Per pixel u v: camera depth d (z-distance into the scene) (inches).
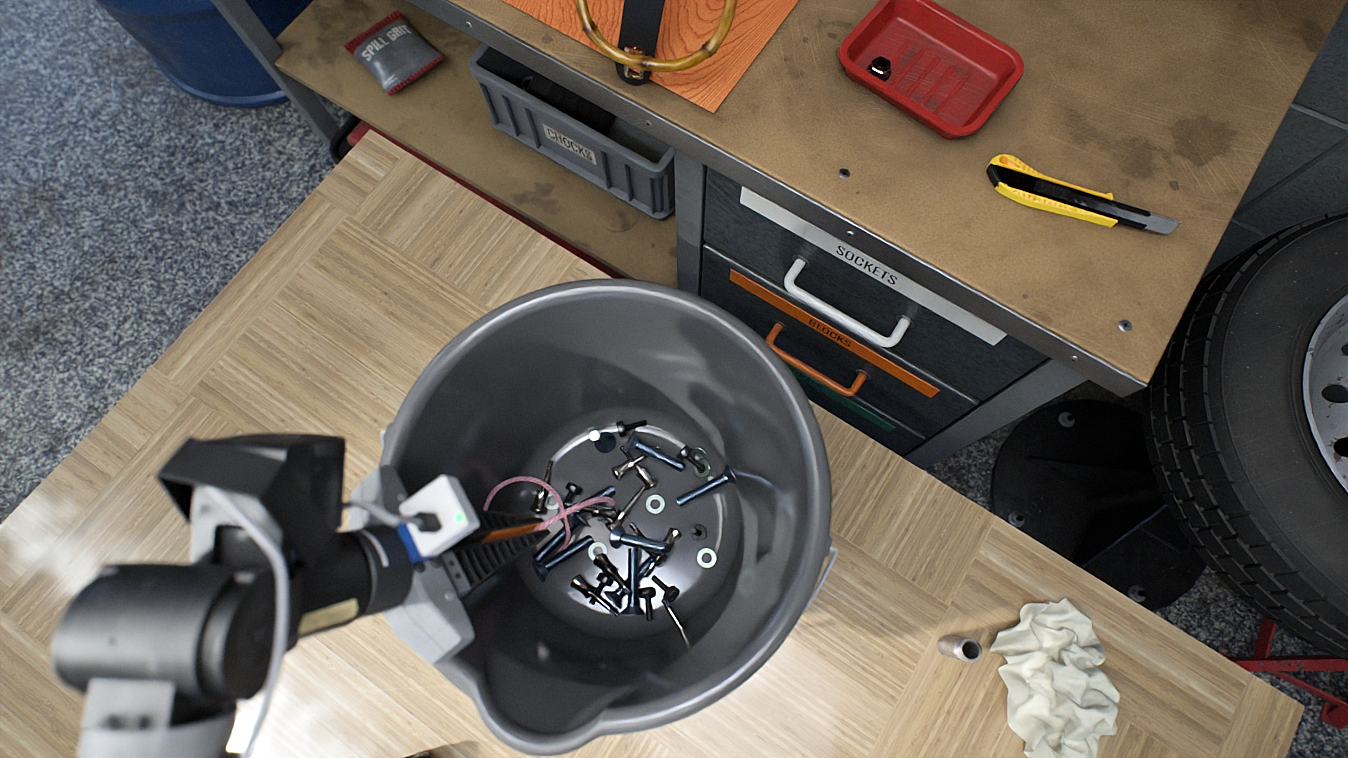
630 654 26.01
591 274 34.05
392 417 32.21
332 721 28.64
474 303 33.73
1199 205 27.16
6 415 61.91
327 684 29.04
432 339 33.25
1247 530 30.45
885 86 27.56
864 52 29.19
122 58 72.48
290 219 35.20
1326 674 54.23
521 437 29.12
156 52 65.69
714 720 28.40
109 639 11.88
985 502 58.29
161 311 64.47
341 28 57.47
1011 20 29.78
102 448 32.04
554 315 24.02
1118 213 26.72
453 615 18.14
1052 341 26.20
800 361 41.16
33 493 31.52
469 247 34.58
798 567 20.92
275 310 33.82
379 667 29.19
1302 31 29.30
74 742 28.63
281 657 13.11
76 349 63.55
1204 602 55.78
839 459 31.31
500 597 26.17
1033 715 28.14
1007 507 57.67
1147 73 28.91
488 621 23.85
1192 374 32.52
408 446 22.32
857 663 28.91
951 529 30.36
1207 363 32.15
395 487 19.45
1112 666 28.70
